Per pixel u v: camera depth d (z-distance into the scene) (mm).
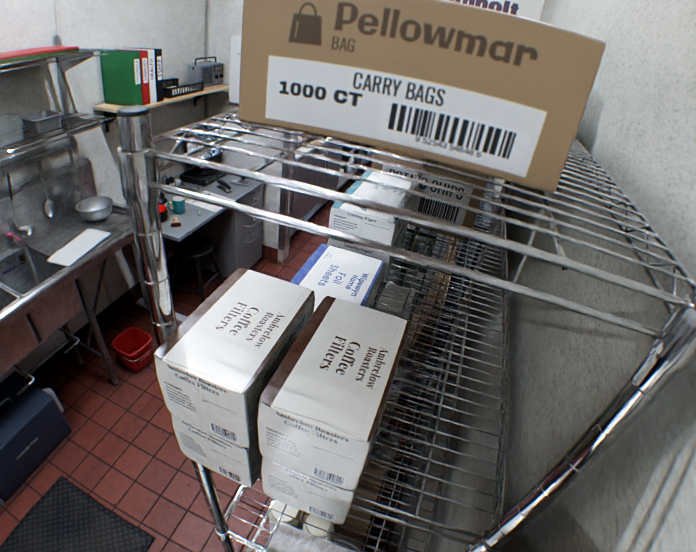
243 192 2699
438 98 297
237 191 2701
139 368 2183
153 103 1952
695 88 287
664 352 213
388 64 293
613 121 496
